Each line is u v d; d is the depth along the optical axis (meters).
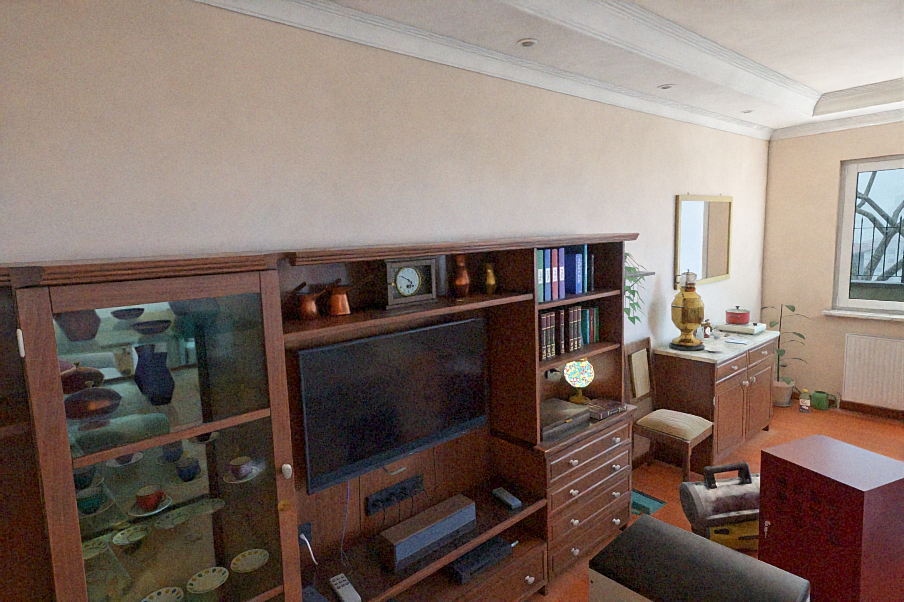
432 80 2.252
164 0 1.569
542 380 2.874
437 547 2.036
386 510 2.219
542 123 2.759
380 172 2.110
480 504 2.351
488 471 2.632
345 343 1.877
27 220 1.398
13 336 1.373
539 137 2.751
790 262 4.920
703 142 4.040
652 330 3.733
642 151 3.455
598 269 2.873
